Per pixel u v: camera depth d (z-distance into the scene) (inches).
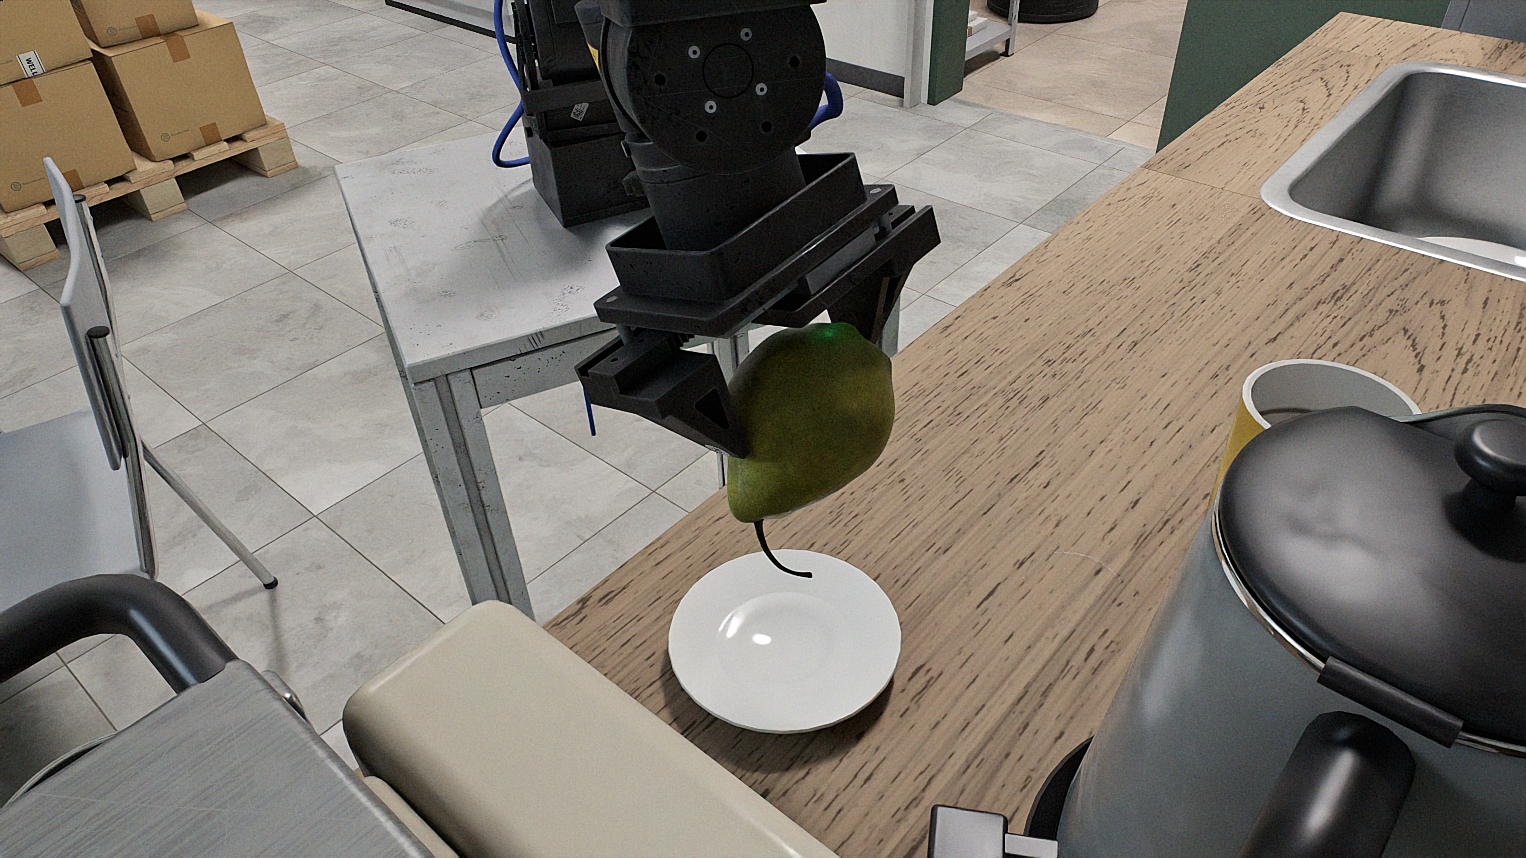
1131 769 12.80
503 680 7.44
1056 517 23.20
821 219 14.81
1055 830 16.10
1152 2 162.61
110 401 43.36
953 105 133.11
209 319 98.88
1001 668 20.02
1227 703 10.84
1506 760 9.07
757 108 11.48
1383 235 32.35
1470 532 10.27
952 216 109.55
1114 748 13.42
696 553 22.74
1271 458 11.47
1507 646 9.28
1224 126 39.37
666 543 23.02
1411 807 9.65
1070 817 14.98
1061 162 118.81
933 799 17.90
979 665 20.09
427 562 72.45
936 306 95.92
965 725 19.04
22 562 48.88
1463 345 27.74
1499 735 9.01
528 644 7.71
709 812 6.57
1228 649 10.75
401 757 7.03
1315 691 9.85
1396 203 46.10
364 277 104.07
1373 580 9.92
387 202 34.83
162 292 103.23
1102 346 28.33
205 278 105.13
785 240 14.37
